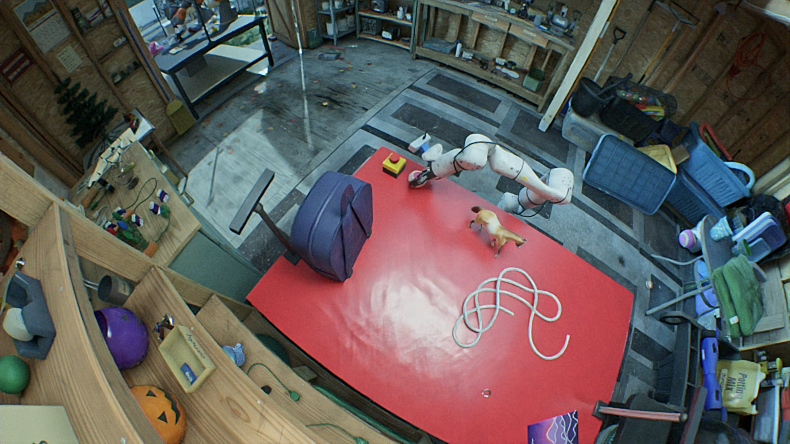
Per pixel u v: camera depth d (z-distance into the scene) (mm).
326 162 1981
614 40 1688
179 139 2147
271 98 2441
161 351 439
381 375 657
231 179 1883
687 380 697
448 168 775
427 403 618
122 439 118
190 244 816
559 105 2049
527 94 2430
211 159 1994
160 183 885
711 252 906
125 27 1070
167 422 318
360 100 2414
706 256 897
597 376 626
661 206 1962
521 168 669
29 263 187
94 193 819
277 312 731
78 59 883
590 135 2171
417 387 641
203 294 858
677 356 813
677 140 1867
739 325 572
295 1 2435
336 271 656
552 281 809
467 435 565
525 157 2117
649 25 1335
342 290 780
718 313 1017
